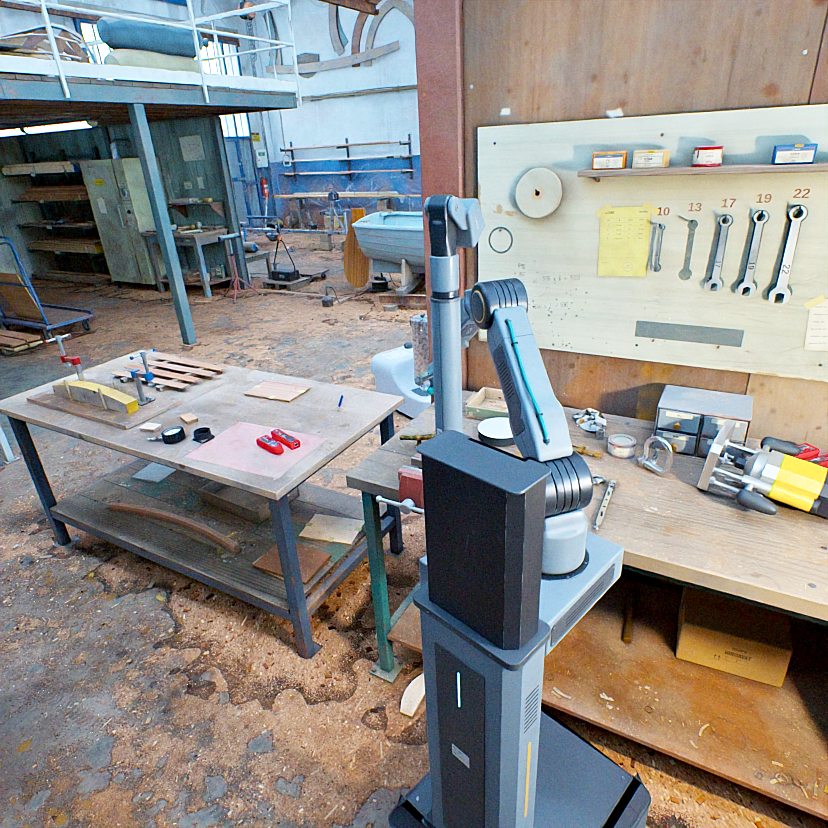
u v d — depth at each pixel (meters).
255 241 12.435
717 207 1.624
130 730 1.944
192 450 2.060
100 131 8.221
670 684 1.781
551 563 1.106
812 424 1.747
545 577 1.119
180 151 7.632
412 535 2.796
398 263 7.004
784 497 1.412
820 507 1.396
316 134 13.327
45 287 8.996
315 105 13.042
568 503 1.066
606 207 1.763
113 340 6.160
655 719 1.678
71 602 2.525
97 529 2.610
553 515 1.104
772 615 1.805
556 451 1.078
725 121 1.537
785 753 1.567
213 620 2.372
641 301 1.827
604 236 1.801
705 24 1.494
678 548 1.353
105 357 5.642
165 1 11.292
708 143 1.574
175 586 2.576
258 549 2.413
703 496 1.539
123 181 7.562
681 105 1.588
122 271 8.322
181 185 7.870
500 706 0.992
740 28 1.463
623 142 1.674
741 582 1.247
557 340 2.018
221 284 8.262
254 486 1.818
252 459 1.975
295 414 2.294
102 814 1.699
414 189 12.678
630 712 1.702
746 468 1.499
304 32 12.469
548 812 1.400
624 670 1.836
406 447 1.873
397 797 1.699
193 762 1.830
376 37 11.749
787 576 1.251
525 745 1.056
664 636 1.951
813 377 1.676
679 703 1.720
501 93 1.804
